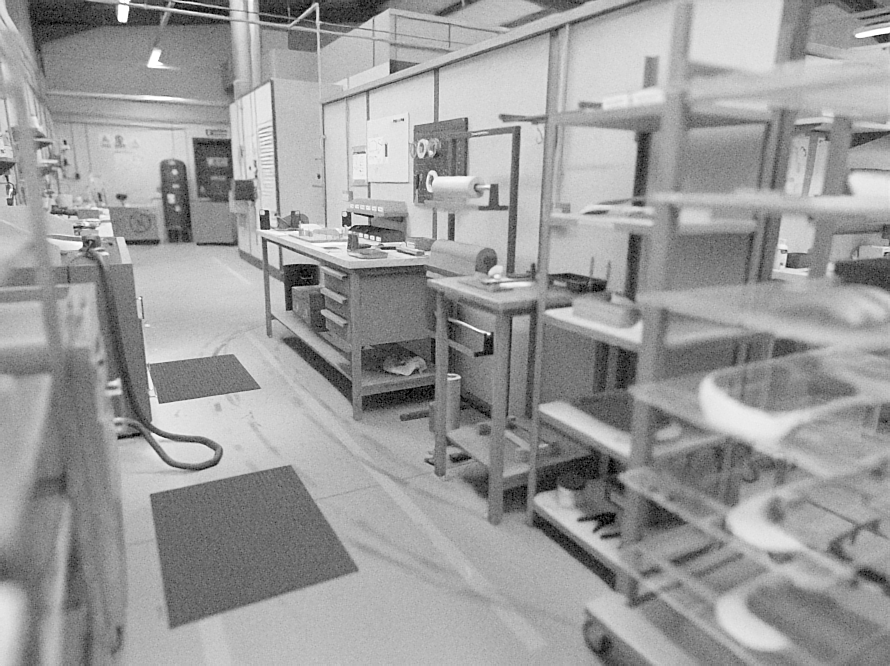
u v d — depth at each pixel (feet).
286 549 7.064
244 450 9.694
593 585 6.570
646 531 6.913
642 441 5.181
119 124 38.215
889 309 4.082
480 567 6.844
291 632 5.808
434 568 6.811
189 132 40.392
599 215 6.690
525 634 5.835
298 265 18.229
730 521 4.311
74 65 36.881
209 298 21.982
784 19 5.716
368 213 13.753
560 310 7.072
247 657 5.495
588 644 5.674
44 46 35.975
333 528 7.561
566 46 8.244
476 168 10.702
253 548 7.072
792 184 10.100
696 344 5.246
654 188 7.287
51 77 36.464
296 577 6.584
